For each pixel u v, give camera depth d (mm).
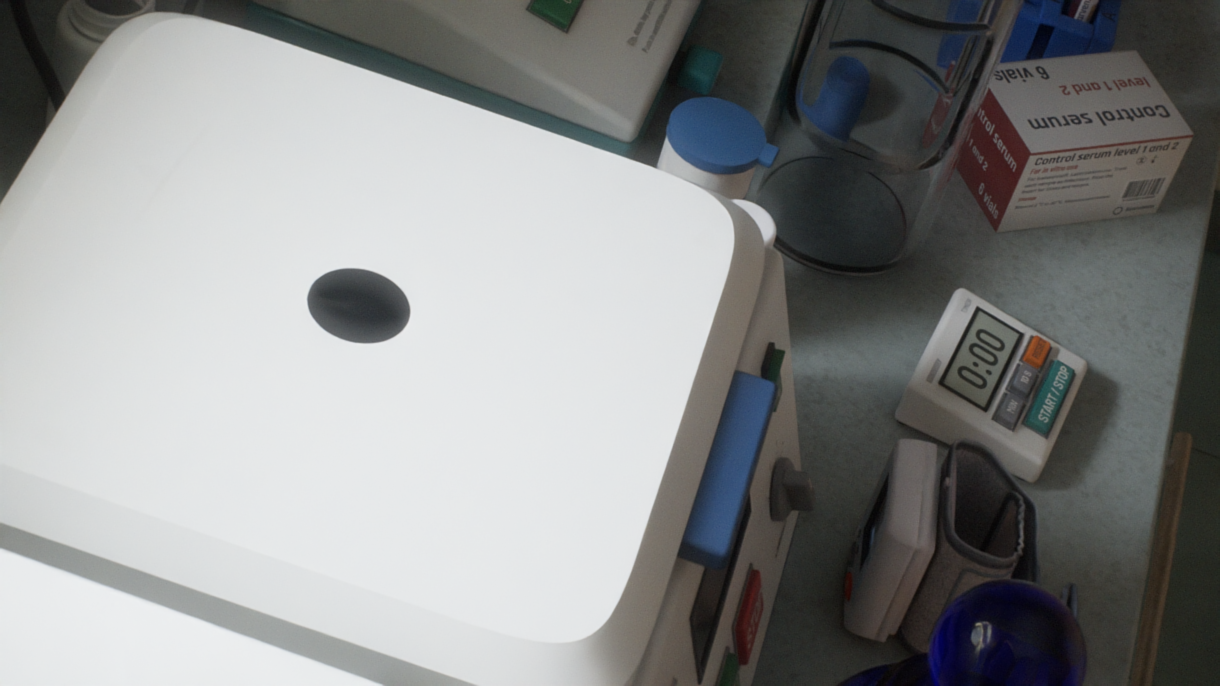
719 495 1043
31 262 1030
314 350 1031
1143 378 1428
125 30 1135
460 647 963
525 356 1052
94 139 1079
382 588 966
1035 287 1456
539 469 1017
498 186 1110
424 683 968
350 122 1116
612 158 1135
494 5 1411
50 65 1316
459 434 1019
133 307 1026
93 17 1314
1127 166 1475
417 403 1025
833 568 1299
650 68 1432
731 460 1056
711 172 1284
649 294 1088
